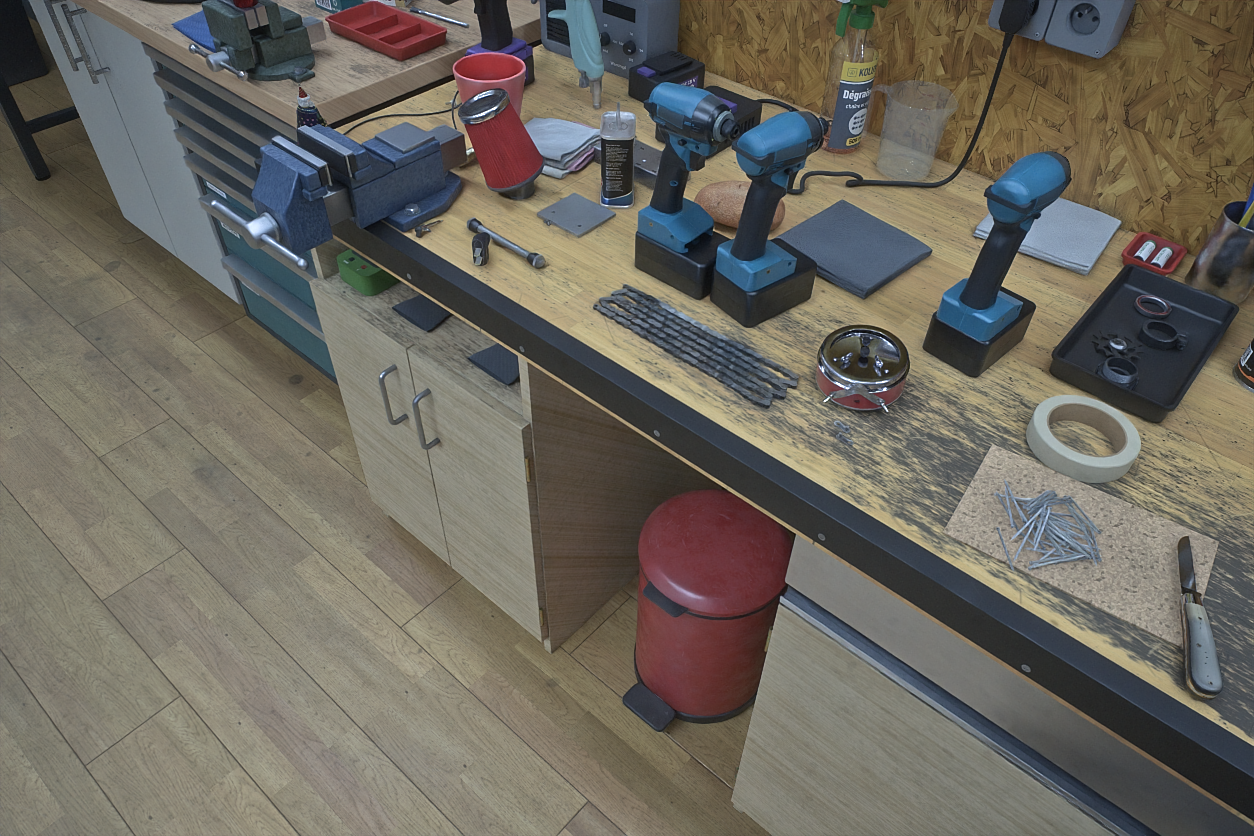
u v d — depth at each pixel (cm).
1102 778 83.6
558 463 137.0
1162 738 73.4
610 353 103.4
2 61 325.9
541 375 121.9
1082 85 118.4
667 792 151.8
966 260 118.3
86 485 196.9
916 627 90.1
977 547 84.4
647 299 110.3
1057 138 124.1
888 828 115.3
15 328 234.1
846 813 120.8
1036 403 99.0
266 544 186.7
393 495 176.4
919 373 102.1
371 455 172.5
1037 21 113.1
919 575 82.7
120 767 152.9
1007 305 98.3
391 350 140.2
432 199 123.1
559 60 159.7
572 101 148.5
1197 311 110.5
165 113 192.0
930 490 89.6
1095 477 90.1
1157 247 120.2
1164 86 112.1
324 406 216.0
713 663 146.1
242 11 138.6
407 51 152.8
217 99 169.2
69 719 158.7
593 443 142.3
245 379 222.2
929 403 98.6
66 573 180.5
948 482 90.4
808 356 103.8
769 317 108.1
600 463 147.4
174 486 197.3
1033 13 113.0
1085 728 81.6
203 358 227.4
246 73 139.8
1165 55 110.2
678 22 152.4
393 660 168.3
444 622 174.3
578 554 157.8
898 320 108.9
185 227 222.6
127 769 152.6
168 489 196.6
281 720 159.4
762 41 147.3
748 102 140.7
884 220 124.7
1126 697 73.8
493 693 164.0
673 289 112.4
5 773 151.7
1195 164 114.4
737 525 143.4
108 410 213.5
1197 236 118.7
